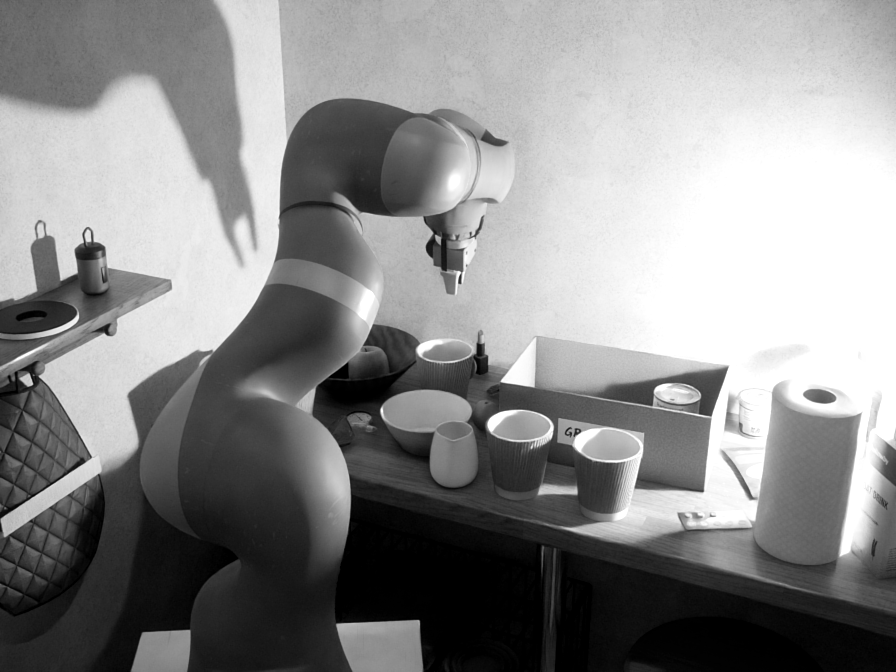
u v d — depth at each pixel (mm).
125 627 1941
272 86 2072
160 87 1783
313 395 1838
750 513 1647
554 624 1718
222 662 1242
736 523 1620
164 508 1197
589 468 1587
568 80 1858
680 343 1944
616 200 1899
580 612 2256
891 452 1441
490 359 2127
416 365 2124
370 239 2146
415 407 1872
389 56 1985
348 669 1355
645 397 1897
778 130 1740
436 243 1836
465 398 1941
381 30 1974
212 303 2014
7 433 1545
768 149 1757
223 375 1219
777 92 1720
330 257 1254
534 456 1641
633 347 1987
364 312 1269
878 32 1628
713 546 1568
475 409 1871
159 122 1795
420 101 1991
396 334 2101
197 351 1997
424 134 1310
